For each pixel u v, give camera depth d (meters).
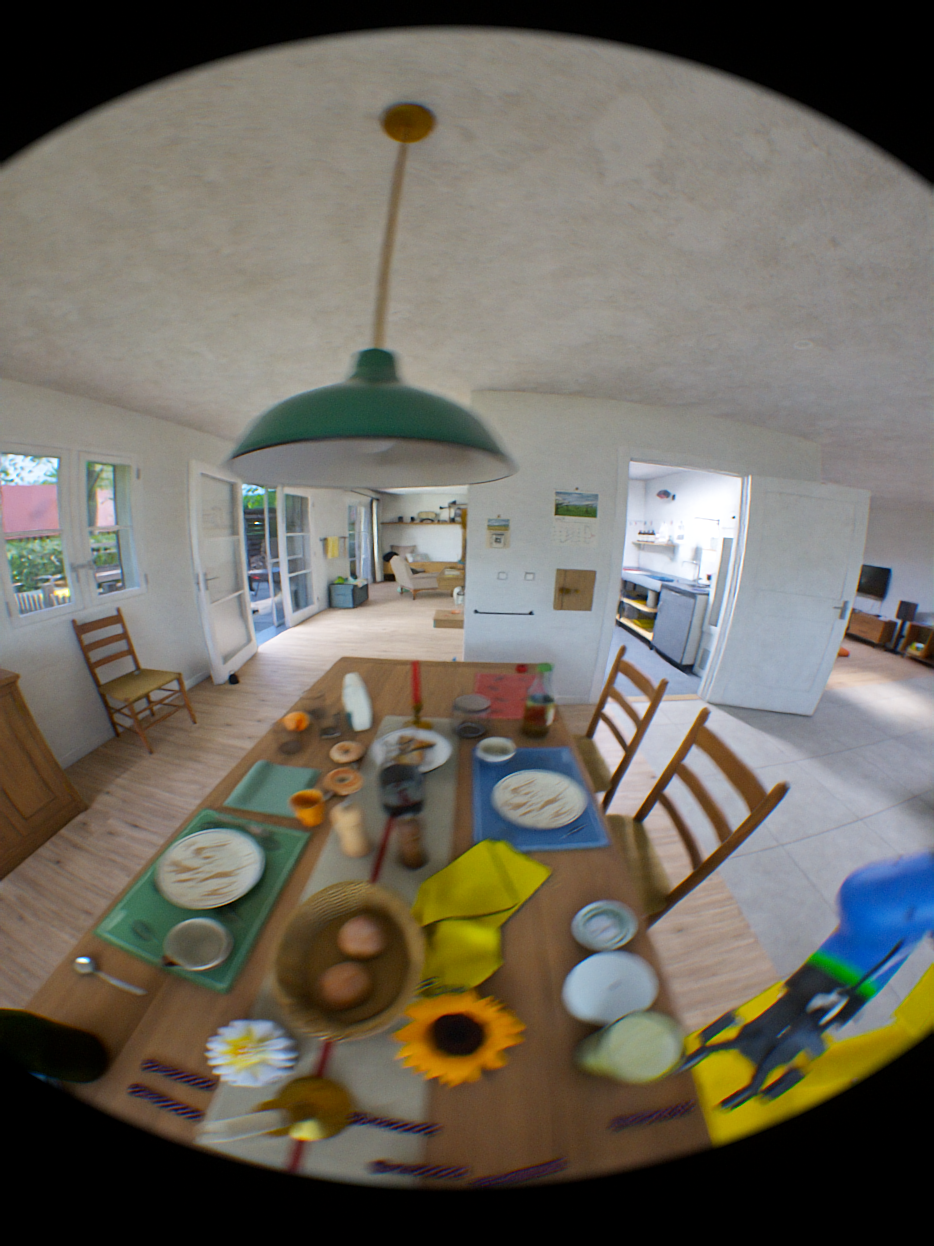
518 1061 0.160
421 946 0.314
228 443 2.728
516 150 0.274
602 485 2.047
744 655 2.185
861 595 3.896
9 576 1.054
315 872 0.487
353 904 0.410
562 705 2.480
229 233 0.471
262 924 0.354
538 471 2.048
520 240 0.605
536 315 1.033
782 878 0.795
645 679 1.091
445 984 0.267
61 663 1.371
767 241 0.374
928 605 2.670
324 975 0.266
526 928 0.385
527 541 2.182
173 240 0.431
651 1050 0.113
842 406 1.143
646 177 0.293
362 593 5.895
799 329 0.705
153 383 1.321
